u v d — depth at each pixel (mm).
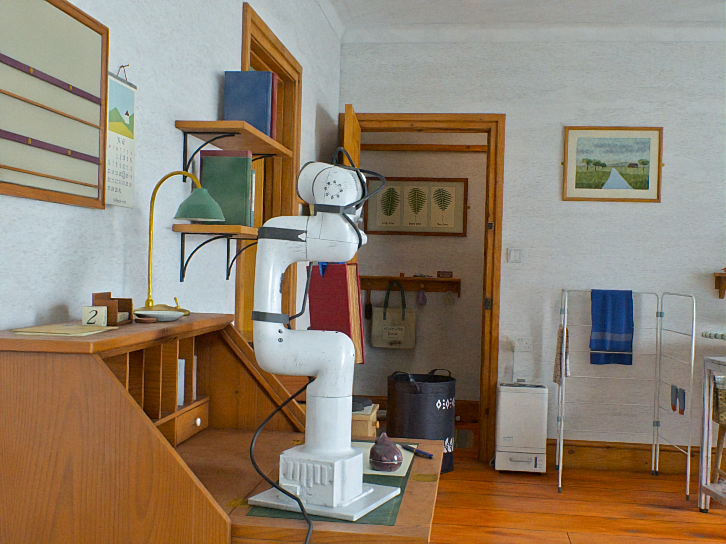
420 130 5332
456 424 6508
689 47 5088
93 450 1374
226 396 2149
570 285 5189
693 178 5093
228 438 2028
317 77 4611
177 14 2447
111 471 1371
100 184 1938
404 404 4931
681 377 5113
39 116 1664
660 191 5101
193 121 2441
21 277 1642
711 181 5080
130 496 1367
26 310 1665
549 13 4924
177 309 2043
